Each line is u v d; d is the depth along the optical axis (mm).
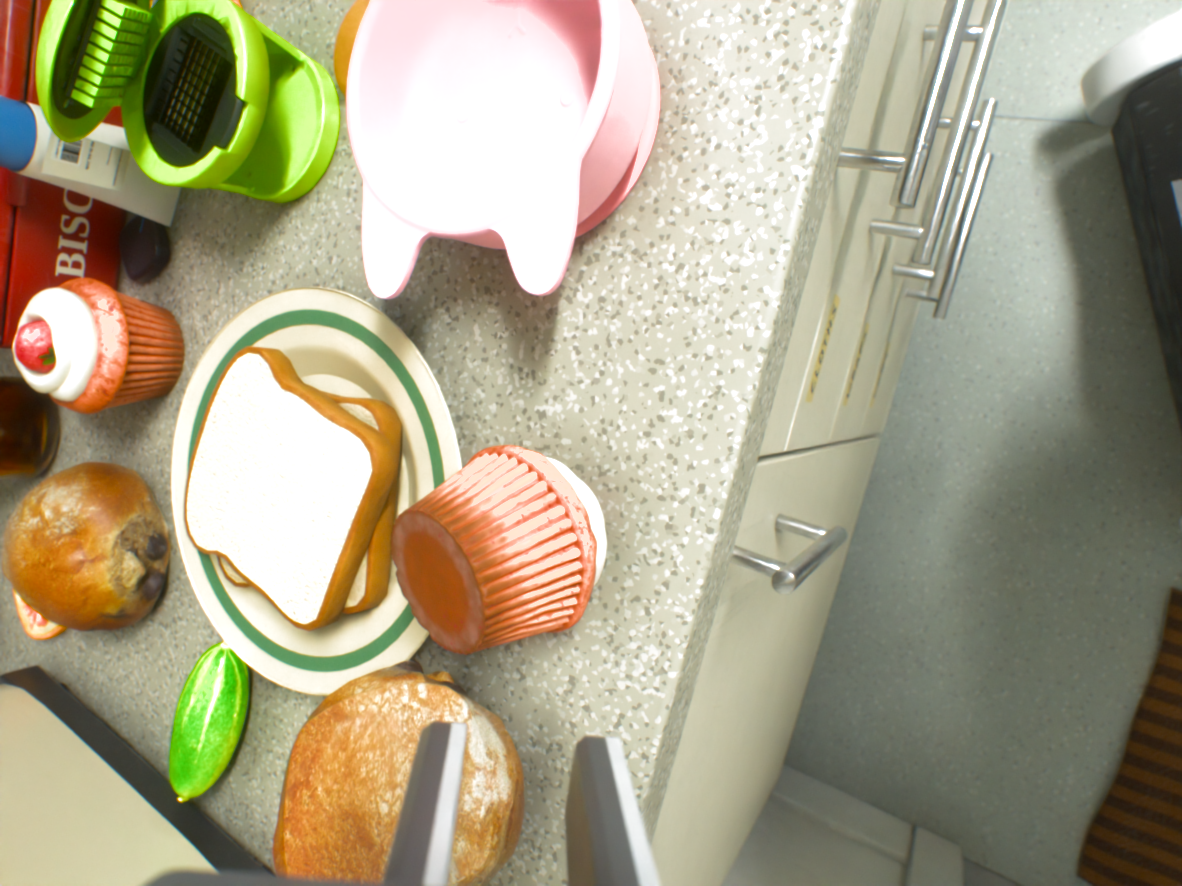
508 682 337
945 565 1059
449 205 313
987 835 1040
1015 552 1018
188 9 336
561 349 321
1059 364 991
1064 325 988
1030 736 1014
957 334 1047
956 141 487
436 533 256
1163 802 942
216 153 330
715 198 288
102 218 449
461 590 255
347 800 294
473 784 294
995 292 1024
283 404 347
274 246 403
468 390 344
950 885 961
